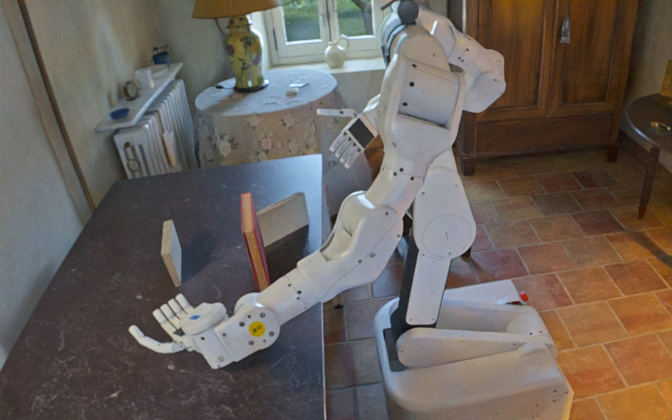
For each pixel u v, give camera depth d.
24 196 1.423
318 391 1.036
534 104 3.233
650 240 2.819
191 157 2.821
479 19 2.828
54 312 1.196
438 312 1.523
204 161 2.586
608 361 2.093
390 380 1.524
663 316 2.314
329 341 2.172
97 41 2.003
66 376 1.026
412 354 1.528
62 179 1.677
